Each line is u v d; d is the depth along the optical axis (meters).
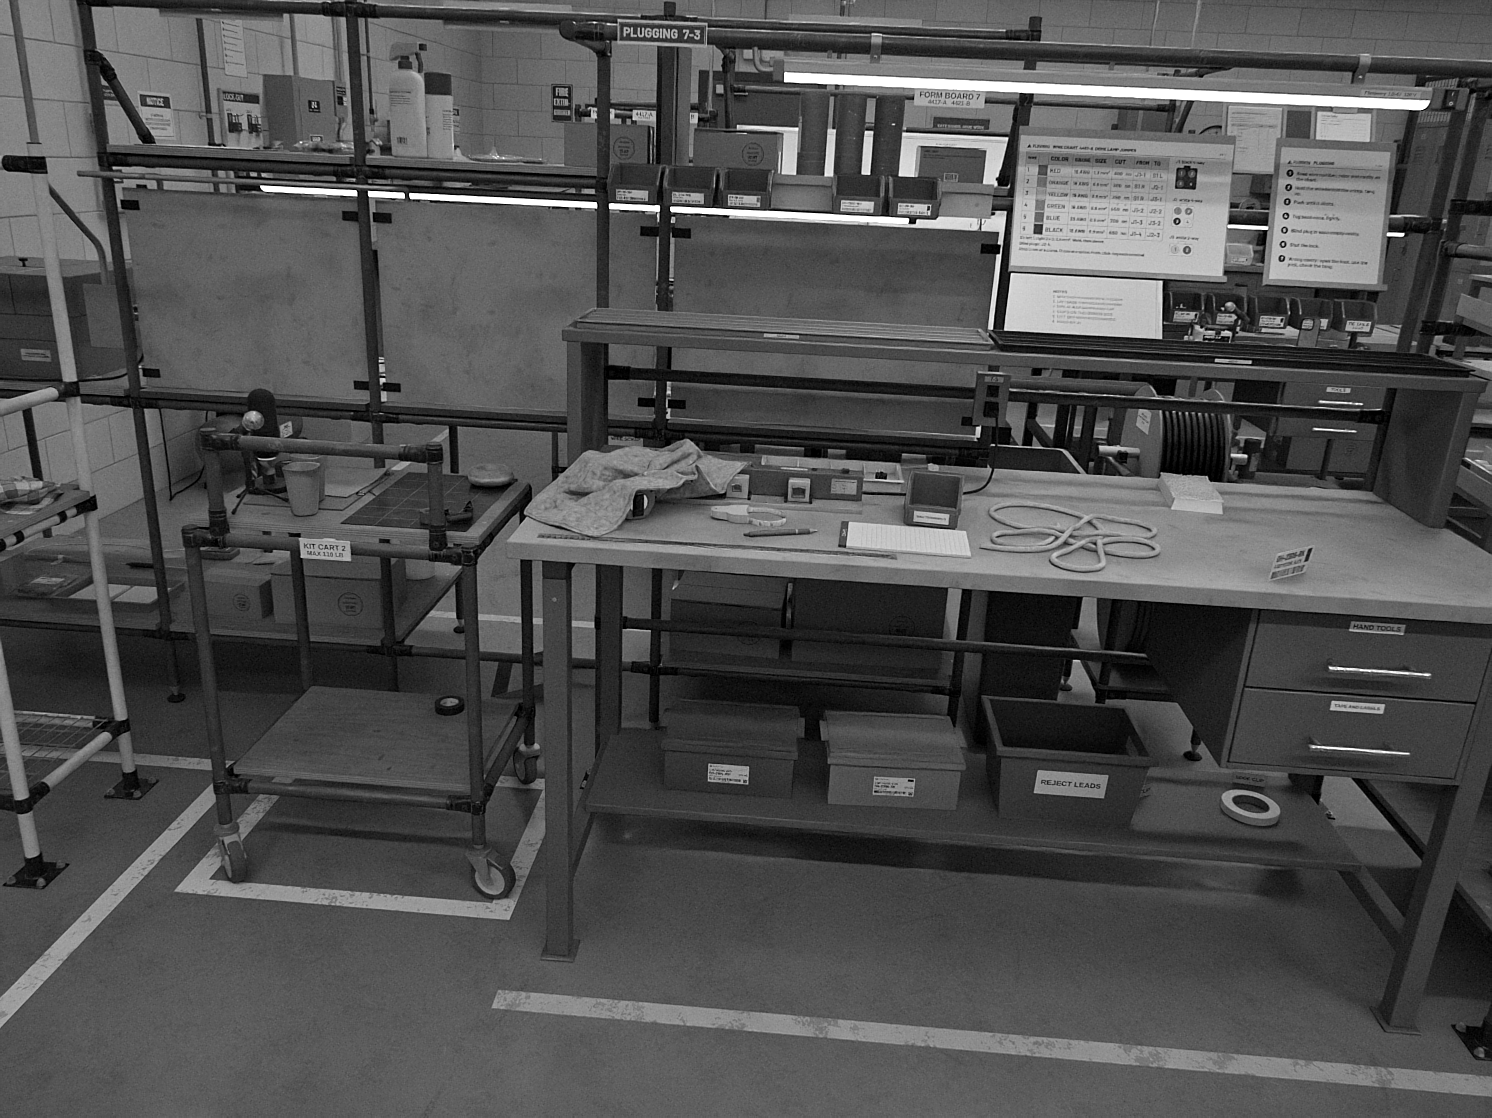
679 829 2.743
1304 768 2.025
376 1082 1.964
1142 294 4.673
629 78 9.393
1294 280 2.315
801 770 2.640
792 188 2.407
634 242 2.763
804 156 2.724
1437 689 1.956
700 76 9.348
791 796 2.530
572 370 2.295
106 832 2.625
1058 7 8.993
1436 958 2.411
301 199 2.787
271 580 3.162
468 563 2.208
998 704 2.637
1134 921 2.484
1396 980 2.184
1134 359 2.225
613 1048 2.064
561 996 2.183
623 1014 2.145
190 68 5.157
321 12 2.616
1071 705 2.626
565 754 2.133
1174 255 2.345
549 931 2.268
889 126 2.694
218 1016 2.094
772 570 1.929
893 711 3.387
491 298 2.833
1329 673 1.960
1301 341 4.781
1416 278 2.384
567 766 2.142
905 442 2.839
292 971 2.216
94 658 3.482
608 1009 2.156
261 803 2.767
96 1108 1.886
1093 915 2.498
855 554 1.960
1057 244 2.357
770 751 2.475
